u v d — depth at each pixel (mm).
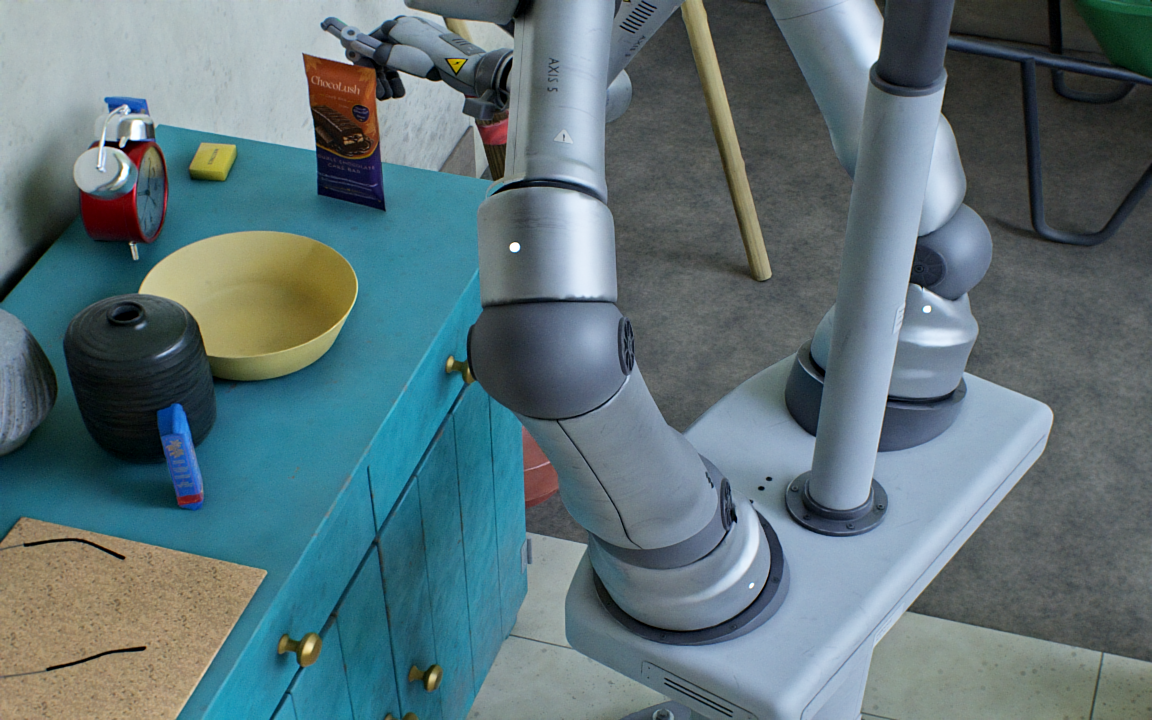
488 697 2540
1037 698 2538
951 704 2531
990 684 2555
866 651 1674
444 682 2264
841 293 1521
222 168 2026
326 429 1752
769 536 1647
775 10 1668
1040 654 2593
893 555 1693
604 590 1650
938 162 1687
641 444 1275
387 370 1811
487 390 1169
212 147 2054
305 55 1877
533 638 2615
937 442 1799
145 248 1948
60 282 1908
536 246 1144
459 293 1895
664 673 1630
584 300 1149
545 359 1134
